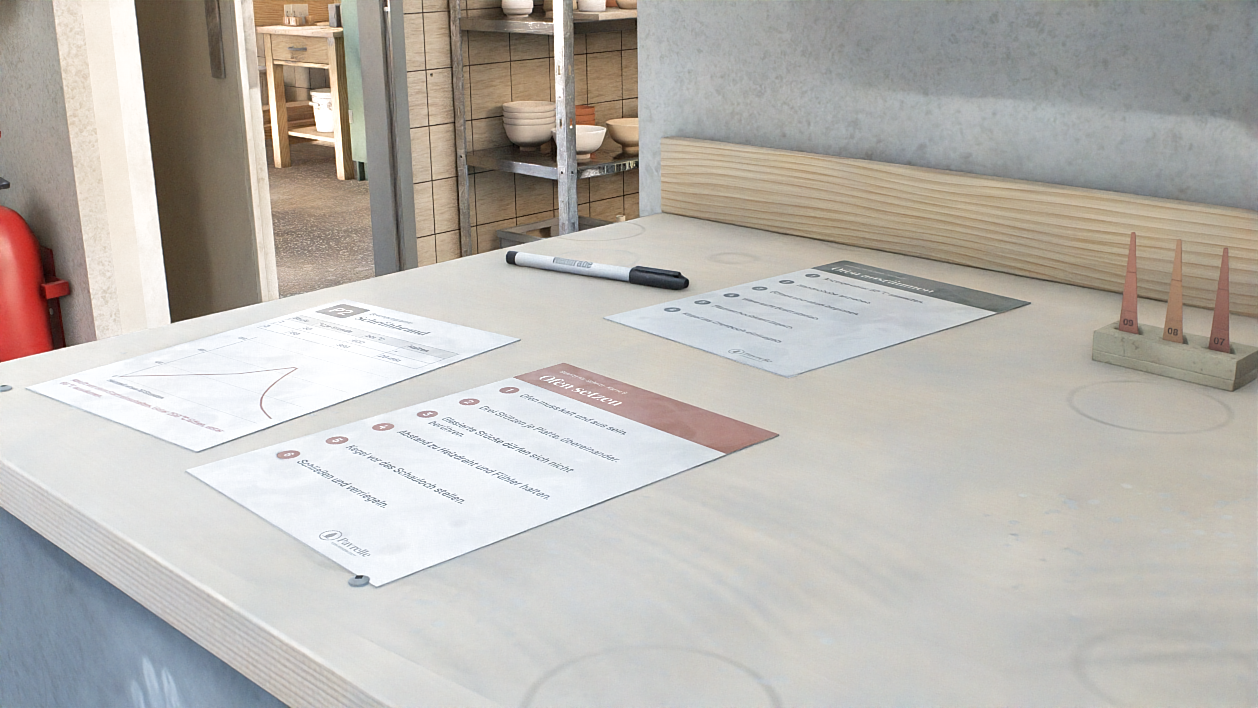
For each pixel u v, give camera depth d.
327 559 0.487
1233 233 0.765
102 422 0.628
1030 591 0.456
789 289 0.840
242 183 2.177
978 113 0.881
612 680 0.405
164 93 2.312
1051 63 0.838
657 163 1.093
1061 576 0.466
